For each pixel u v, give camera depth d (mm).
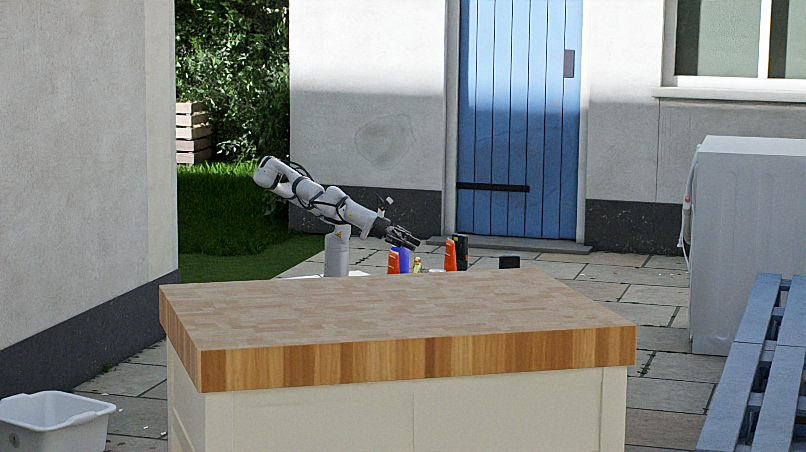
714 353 6802
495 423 3464
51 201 5953
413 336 3366
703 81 8867
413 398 3402
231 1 11550
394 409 3395
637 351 6850
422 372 3371
